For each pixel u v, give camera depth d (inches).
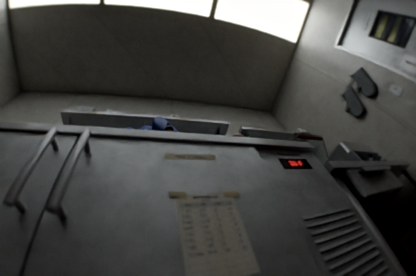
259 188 18.91
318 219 17.17
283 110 98.29
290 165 23.95
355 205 21.21
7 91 63.84
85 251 10.43
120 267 10.30
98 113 52.28
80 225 11.80
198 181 18.15
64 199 13.05
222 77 93.00
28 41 62.12
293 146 26.88
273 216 16.22
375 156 39.75
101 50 74.16
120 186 15.64
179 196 16.18
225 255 12.51
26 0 50.79
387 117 43.63
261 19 76.10
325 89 69.60
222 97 100.30
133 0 63.54
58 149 17.13
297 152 27.16
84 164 16.54
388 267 12.46
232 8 71.73
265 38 82.63
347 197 20.74
